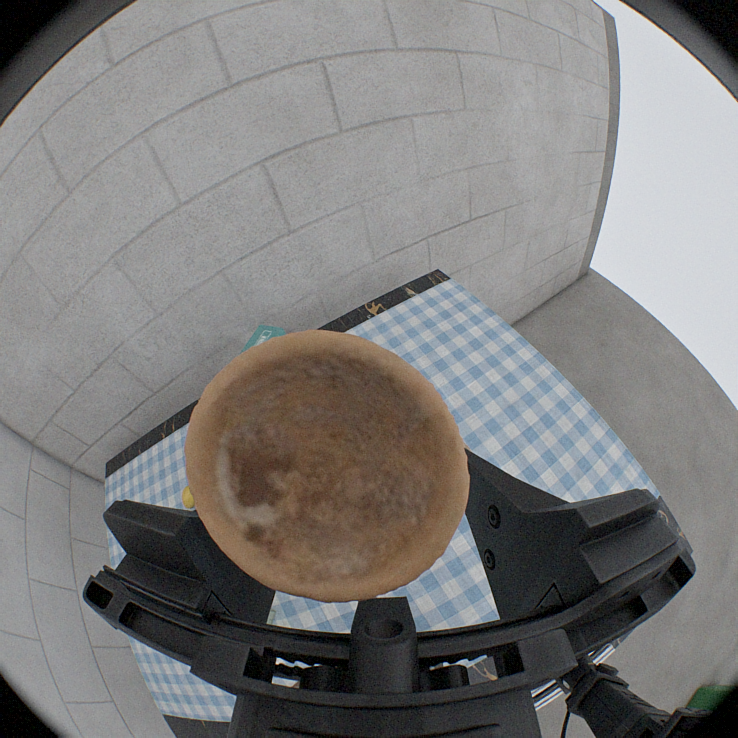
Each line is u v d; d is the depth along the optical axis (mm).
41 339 394
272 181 536
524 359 592
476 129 634
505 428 517
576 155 855
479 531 89
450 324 692
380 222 754
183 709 215
